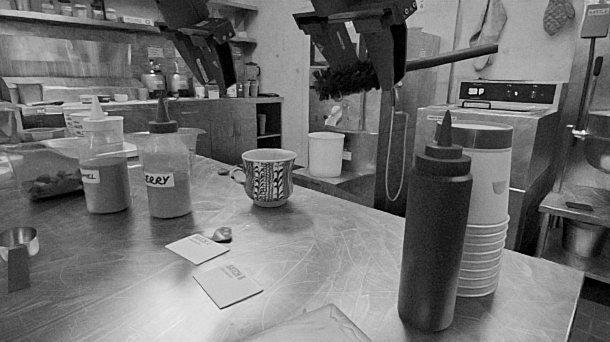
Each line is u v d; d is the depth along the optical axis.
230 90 3.449
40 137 1.069
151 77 3.182
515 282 0.414
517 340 0.322
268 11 3.835
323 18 0.366
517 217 1.786
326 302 0.370
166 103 2.933
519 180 1.748
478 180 0.355
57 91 2.603
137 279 0.404
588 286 1.996
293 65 3.735
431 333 0.328
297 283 0.403
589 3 2.048
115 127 0.969
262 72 4.086
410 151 2.617
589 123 1.896
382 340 0.318
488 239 0.370
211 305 0.361
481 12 2.444
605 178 2.148
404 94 2.379
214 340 0.314
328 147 2.216
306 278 0.413
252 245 0.490
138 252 0.465
